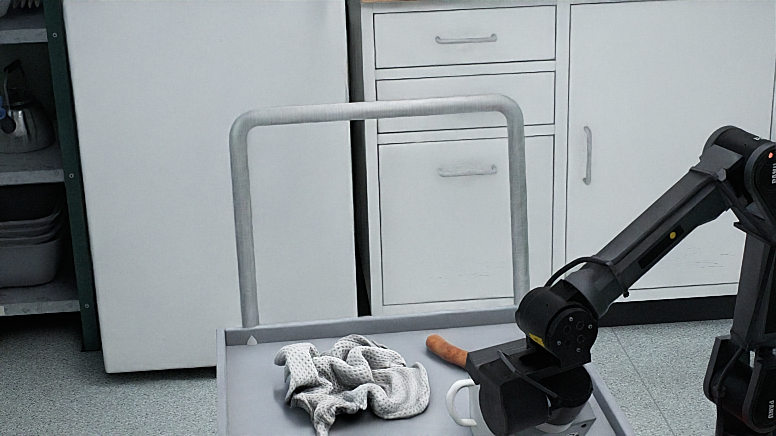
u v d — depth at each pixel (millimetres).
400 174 3121
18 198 3529
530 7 3011
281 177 2979
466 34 3018
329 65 2900
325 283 3079
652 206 1404
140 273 3028
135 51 2850
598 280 1363
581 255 3237
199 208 2987
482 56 3040
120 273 3024
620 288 1371
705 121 3145
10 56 3500
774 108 3149
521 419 1362
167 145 2929
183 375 3183
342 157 2976
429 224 3172
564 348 1350
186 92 2892
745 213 1363
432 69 3040
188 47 2858
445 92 3062
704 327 3349
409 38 3010
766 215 1405
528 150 3130
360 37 3046
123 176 2945
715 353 1537
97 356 3293
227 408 1732
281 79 2901
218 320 3087
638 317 3365
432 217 3166
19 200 3530
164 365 3114
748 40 3085
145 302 3054
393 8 2982
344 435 1657
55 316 3526
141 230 2993
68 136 3127
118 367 3105
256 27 2856
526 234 1933
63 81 3080
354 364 1749
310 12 2855
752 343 1479
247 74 2890
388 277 3210
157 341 3091
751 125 3159
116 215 2975
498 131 3106
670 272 3275
